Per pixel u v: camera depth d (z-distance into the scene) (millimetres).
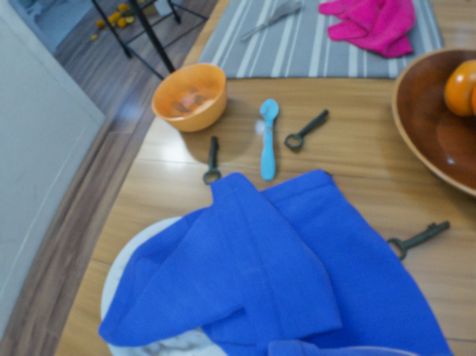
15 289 1295
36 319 1206
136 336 292
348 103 405
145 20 935
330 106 411
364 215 317
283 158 388
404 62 411
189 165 429
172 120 409
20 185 1335
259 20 580
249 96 468
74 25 3125
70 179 1622
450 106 312
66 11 3630
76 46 2713
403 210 305
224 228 334
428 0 475
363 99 401
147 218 401
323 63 457
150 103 1777
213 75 463
